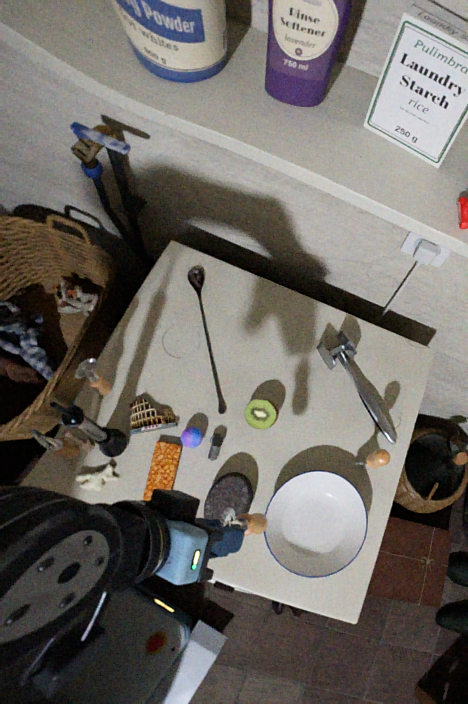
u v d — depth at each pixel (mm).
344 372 889
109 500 678
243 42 503
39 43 415
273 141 458
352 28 494
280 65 433
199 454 753
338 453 827
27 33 415
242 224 917
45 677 326
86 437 679
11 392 1004
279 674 1334
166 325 814
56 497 276
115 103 434
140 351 782
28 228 1004
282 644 1372
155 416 739
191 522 395
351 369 869
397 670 1445
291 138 467
